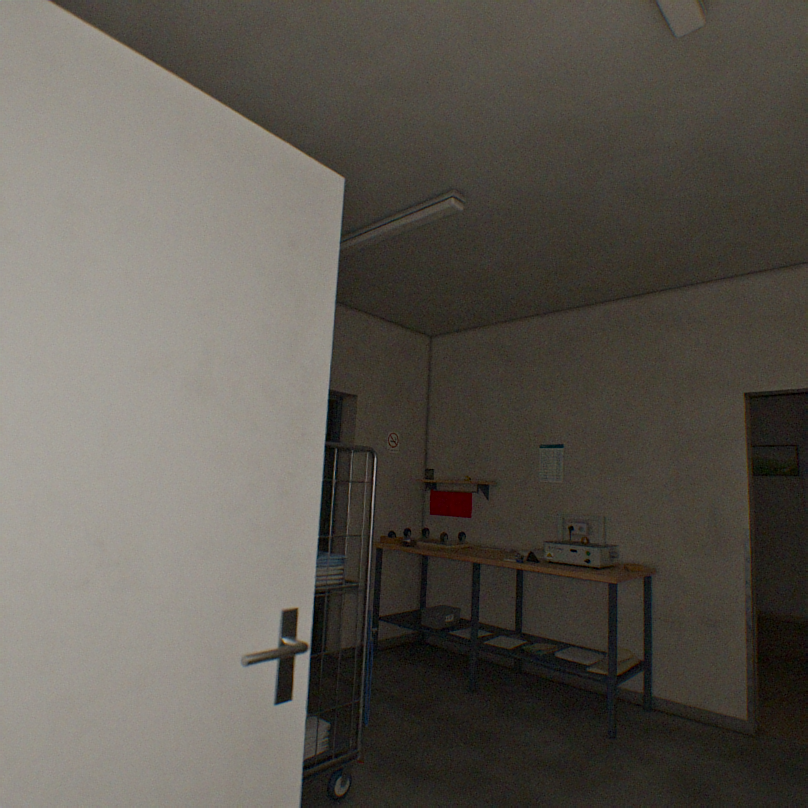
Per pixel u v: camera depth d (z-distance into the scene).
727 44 1.722
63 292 0.762
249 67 1.948
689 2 1.502
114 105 0.831
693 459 3.545
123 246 0.831
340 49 1.848
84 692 0.746
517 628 4.133
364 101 2.103
